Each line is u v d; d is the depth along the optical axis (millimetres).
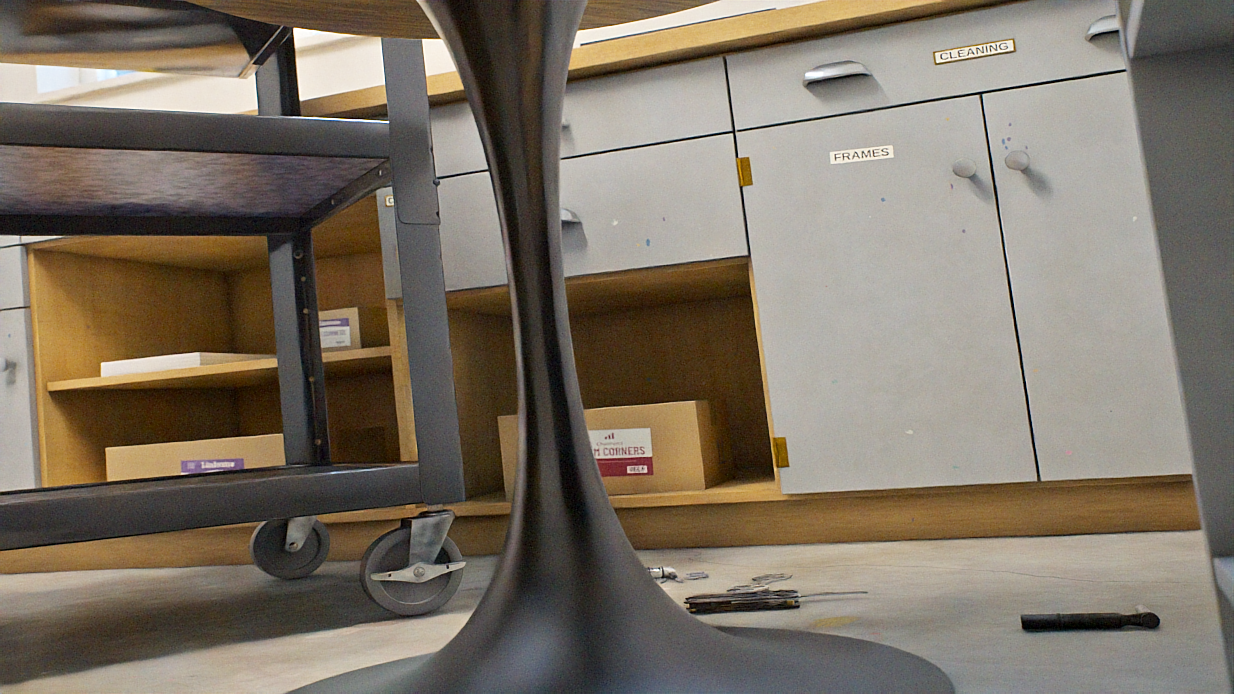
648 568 1502
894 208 1666
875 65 1686
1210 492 717
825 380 1686
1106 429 1556
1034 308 1595
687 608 1263
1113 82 1577
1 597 1882
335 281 2645
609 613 832
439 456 1385
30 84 3000
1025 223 1605
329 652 1187
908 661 912
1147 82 741
